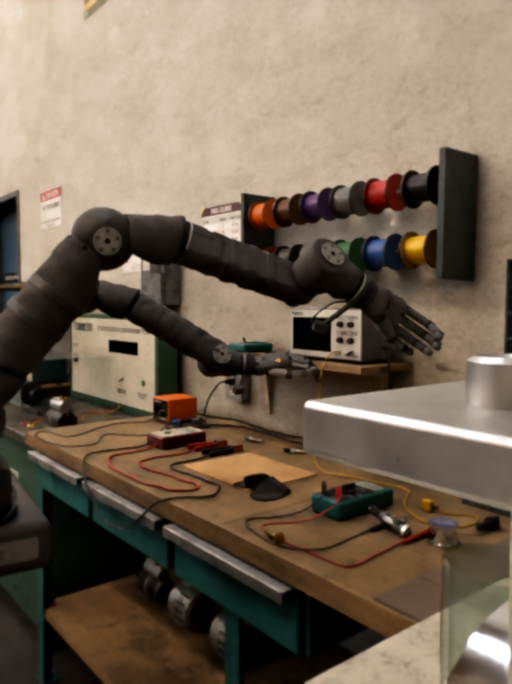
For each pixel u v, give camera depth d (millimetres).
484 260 1573
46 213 3920
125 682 1769
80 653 1951
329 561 1082
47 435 2109
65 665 2313
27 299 917
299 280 1053
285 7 2124
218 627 1877
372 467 194
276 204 1991
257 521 1283
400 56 1757
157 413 2351
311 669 1834
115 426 2267
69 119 3590
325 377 2029
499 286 1544
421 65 1703
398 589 977
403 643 536
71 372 3363
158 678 1787
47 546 1002
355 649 1967
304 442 219
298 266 1050
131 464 1732
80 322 3246
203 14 2504
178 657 1891
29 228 4178
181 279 2703
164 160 2781
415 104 1722
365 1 1850
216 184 2474
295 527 1250
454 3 1620
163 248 963
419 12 1704
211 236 1022
